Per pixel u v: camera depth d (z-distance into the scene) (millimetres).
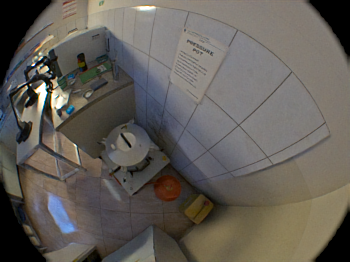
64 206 752
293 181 332
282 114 269
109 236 812
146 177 1010
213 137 584
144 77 701
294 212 300
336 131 105
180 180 1418
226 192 857
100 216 915
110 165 964
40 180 695
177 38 365
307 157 244
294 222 246
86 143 864
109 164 965
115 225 922
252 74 278
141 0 287
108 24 574
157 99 751
